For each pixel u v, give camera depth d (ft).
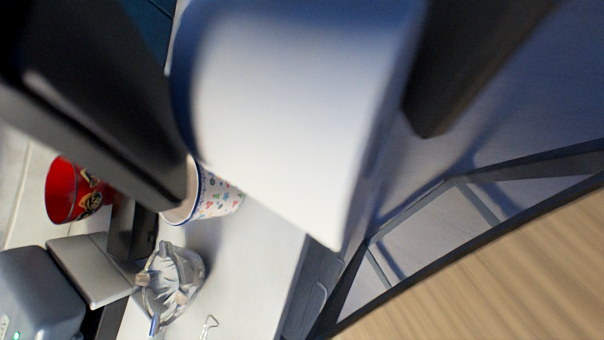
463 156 3.090
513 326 0.714
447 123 0.193
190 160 1.010
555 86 2.785
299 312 1.655
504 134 2.932
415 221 3.302
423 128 0.201
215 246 1.184
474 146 3.046
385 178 3.507
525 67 2.893
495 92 2.989
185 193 0.195
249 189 0.177
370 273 3.556
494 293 0.732
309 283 1.660
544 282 0.691
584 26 2.737
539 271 0.695
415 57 0.197
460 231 3.073
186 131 0.184
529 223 0.707
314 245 1.427
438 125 0.192
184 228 1.301
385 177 3.507
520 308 0.709
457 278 0.770
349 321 0.984
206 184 0.864
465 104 0.177
